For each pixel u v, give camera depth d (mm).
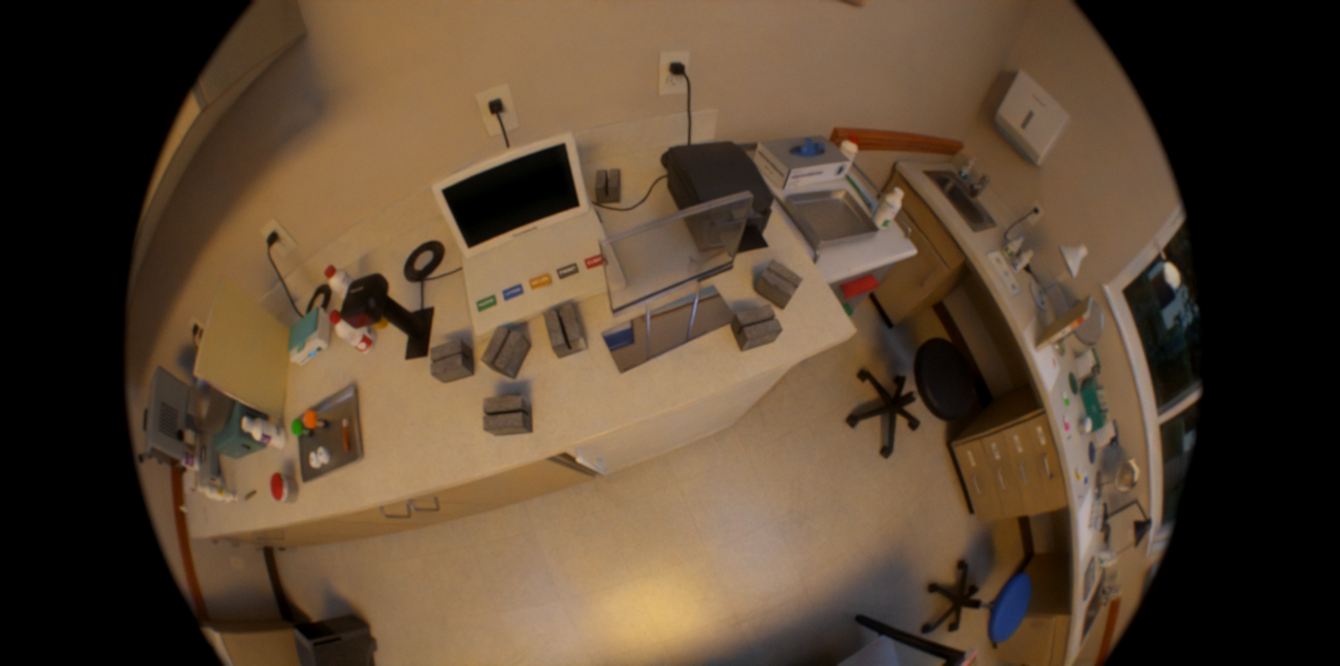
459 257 620
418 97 414
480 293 545
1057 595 497
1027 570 884
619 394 520
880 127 907
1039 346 733
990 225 995
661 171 727
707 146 598
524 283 557
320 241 523
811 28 529
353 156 426
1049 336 690
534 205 539
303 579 868
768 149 743
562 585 1120
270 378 427
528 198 525
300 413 462
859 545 1194
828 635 1024
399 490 434
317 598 846
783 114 789
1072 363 741
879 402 1460
